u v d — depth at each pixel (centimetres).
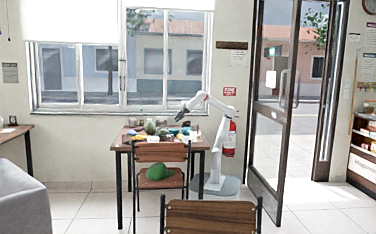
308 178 343.1
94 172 294.8
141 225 230.6
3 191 147.9
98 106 287.3
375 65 313.1
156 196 283.7
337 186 320.9
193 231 113.4
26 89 270.9
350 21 299.9
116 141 222.2
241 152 311.7
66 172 291.0
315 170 328.9
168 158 203.0
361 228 234.5
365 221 245.8
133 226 208.6
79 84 280.9
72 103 287.2
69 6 258.2
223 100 298.1
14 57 264.2
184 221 113.3
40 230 140.6
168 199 278.2
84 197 275.4
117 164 212.9
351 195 298.0
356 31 302.9
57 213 243.7
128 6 264.3
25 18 255.2
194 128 278.9
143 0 265.6
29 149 269.7
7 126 260.2
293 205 272.9
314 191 306.1
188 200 113.4
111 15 264.4
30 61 270.4
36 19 256.6
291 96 212.5
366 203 280.3
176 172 236.0
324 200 285.0
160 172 219.0
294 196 292.7
